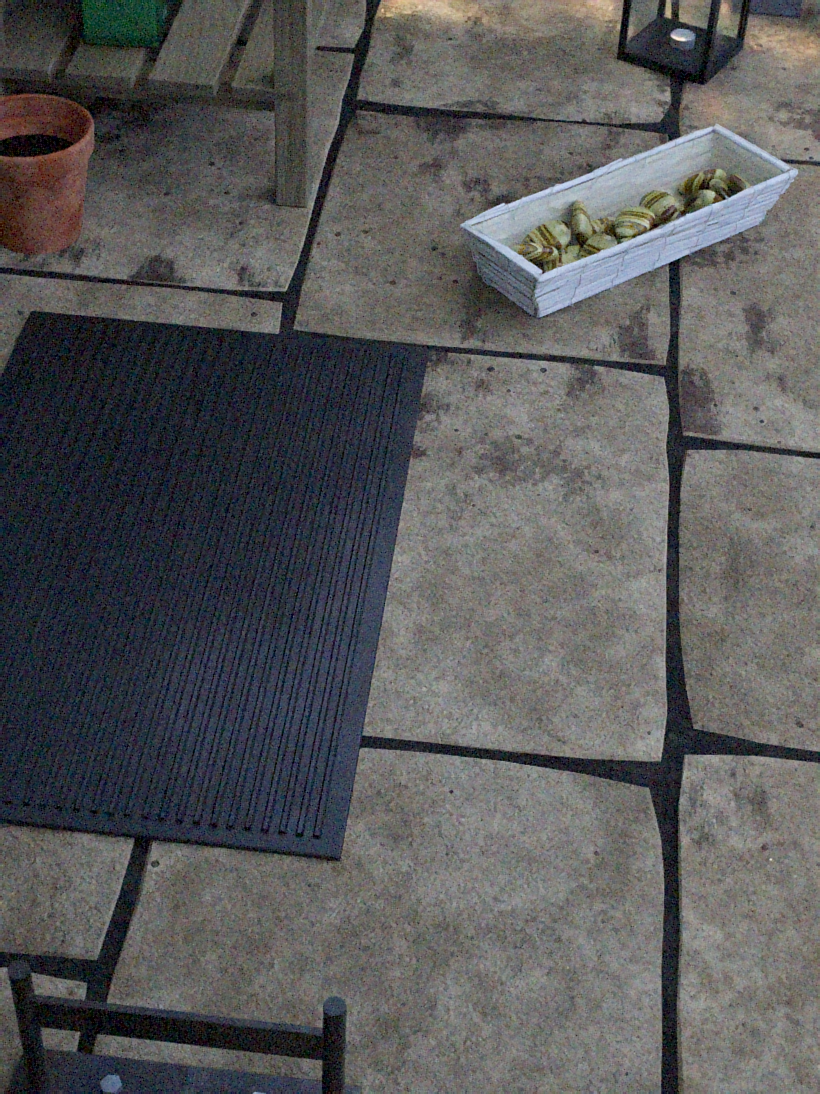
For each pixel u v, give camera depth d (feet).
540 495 6.836
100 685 5.983
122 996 5.148
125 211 8.173
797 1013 5.197
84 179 7.806
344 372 7.316
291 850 5.529
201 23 8.308
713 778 5.838
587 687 6.110
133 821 5.587
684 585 6.503
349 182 8.430
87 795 5.655
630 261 7.785
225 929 5.333
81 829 5.563
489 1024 5.133
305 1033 4.590
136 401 7.104
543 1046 5.086
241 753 5.807
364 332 7.565
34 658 6.080
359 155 8.616
